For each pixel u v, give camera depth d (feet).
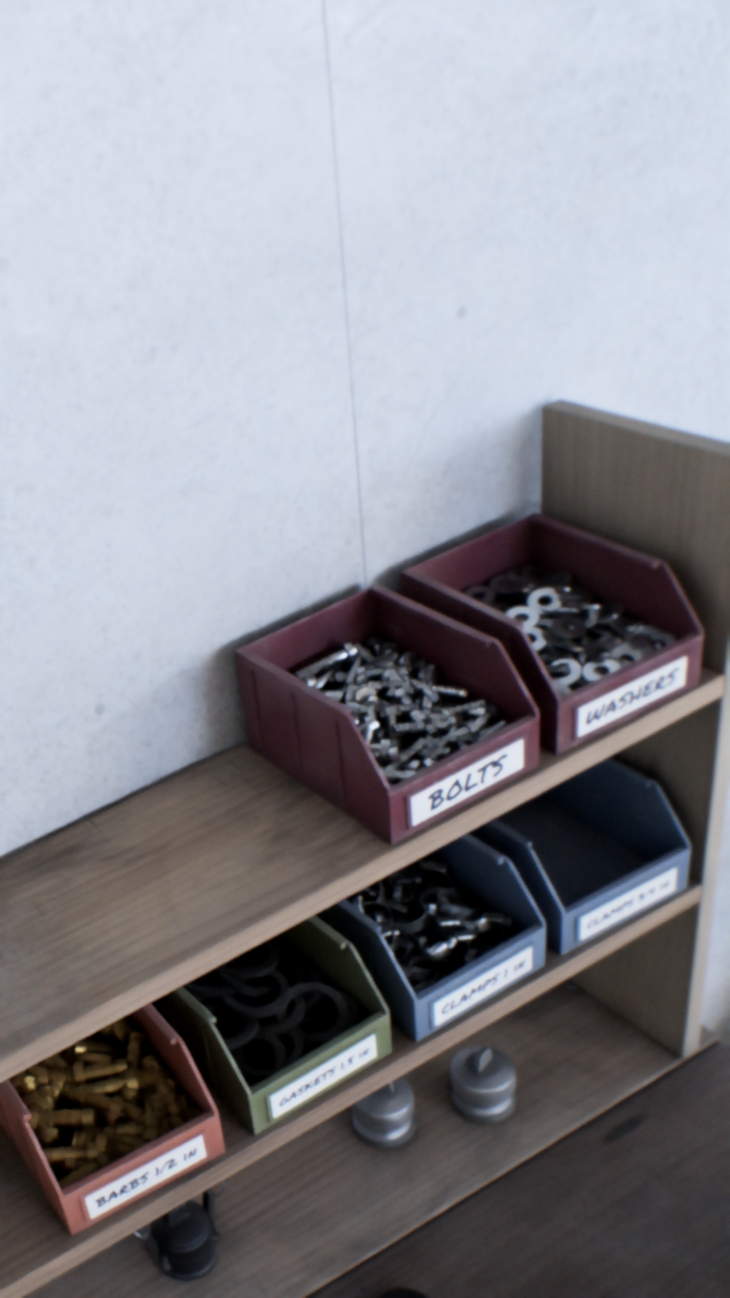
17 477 2.667
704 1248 3.309
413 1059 3.176
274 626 3.144
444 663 3.034
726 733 3.127
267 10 2.451
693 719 3.170
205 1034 3.058
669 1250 3.326
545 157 2.871
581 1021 3.968
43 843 3.091
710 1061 3.750
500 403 3.135
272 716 3.031
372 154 2.683
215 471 2.869
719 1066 3.730
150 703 3.086
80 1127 3.183
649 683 2.926
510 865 3.215
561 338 3.125
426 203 2.792
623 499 3.066
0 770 2.984
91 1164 2.989
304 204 2.668
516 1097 3.802
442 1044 3.201
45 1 2.273
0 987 2.727
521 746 2.838
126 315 2.609
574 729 2.897
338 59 2.557
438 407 3.058
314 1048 3.216
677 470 2.893
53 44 2.312
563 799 3.688
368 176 2.703
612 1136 3.627
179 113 2.468
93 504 2.773
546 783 2.912
